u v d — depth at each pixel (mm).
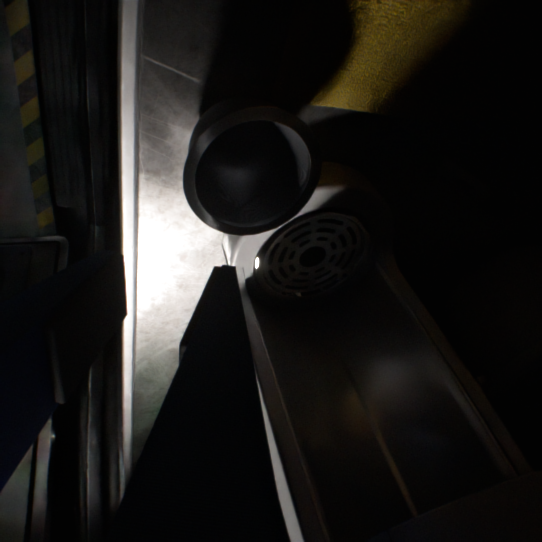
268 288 345
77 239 1462
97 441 890
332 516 240
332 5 234
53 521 2413
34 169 1214
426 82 285
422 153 334
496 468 245
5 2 921
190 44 233
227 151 284
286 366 317
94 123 1170
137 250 327
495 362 406
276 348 324
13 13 938
